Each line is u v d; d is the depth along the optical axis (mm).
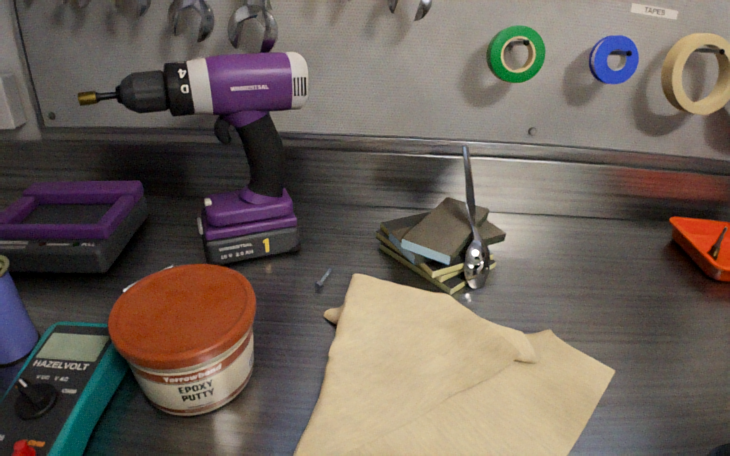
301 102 451
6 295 337
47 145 628
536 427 321
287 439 311
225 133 454
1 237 467
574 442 308
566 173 605
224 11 532
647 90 533
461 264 471
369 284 444
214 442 306
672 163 602
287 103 446
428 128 582
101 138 636
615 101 544
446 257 441
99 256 461
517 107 559
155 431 310
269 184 494
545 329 422
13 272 475
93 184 555
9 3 512
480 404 341
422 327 403
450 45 524
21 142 628
